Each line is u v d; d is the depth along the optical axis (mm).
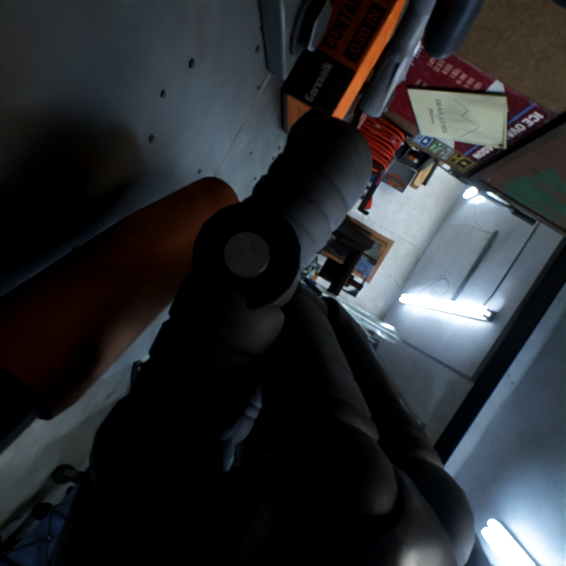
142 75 66
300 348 59
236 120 120
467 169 1328
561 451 1902
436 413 3158
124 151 74
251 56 104
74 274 58
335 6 142
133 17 57
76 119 58
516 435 2229
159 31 64
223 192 93
